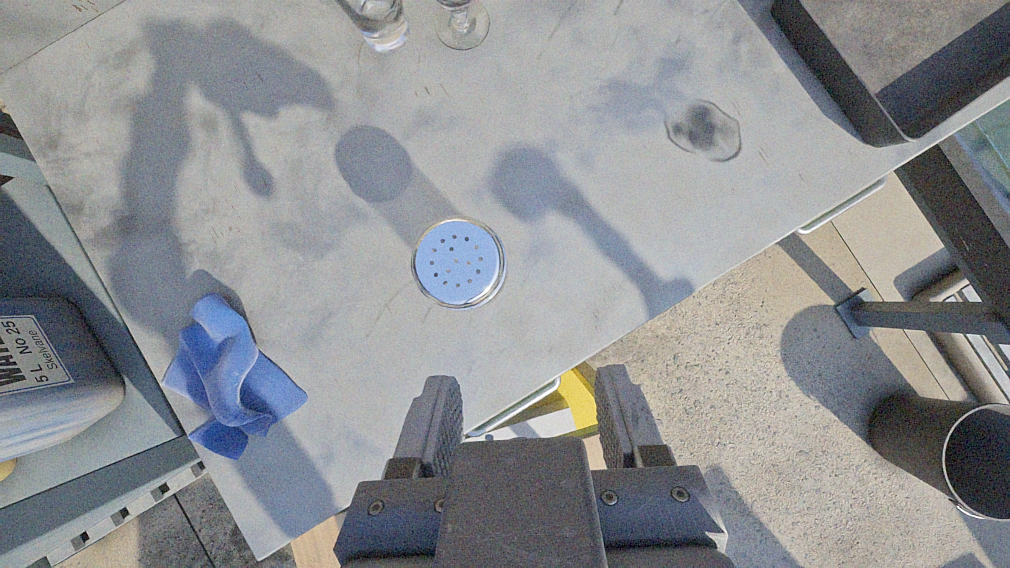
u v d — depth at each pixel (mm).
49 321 567
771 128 480
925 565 1312
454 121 486
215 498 1354
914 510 1321
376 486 116
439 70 489
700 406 1347
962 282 1286
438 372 471
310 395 472
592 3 491
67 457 612
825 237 1369
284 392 469
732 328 1358
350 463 468
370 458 468
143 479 485
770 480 1332
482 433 561
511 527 80
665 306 472
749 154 479
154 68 495
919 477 1185
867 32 480
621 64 487
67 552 1195
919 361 1344
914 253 1362
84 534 1298
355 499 113
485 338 473
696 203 477
